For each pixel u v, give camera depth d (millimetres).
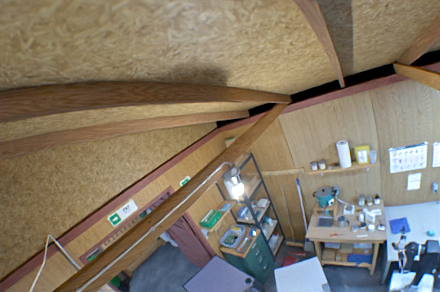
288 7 363
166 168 1879
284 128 1945
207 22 387
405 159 1166
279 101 1552
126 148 1686
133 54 436
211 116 1761
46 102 383
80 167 1335
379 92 1143
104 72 470
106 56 396
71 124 808
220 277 1549
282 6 358
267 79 1042
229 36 477
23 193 935
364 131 1379
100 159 1481
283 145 2052
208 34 444
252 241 2036
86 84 478
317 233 1643
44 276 824
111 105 544
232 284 1410
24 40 203
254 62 727
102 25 283
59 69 352
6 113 292
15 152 621
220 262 1753
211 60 621
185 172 2044
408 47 652
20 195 912
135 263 3464
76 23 243
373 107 1234
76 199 1257
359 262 1457
